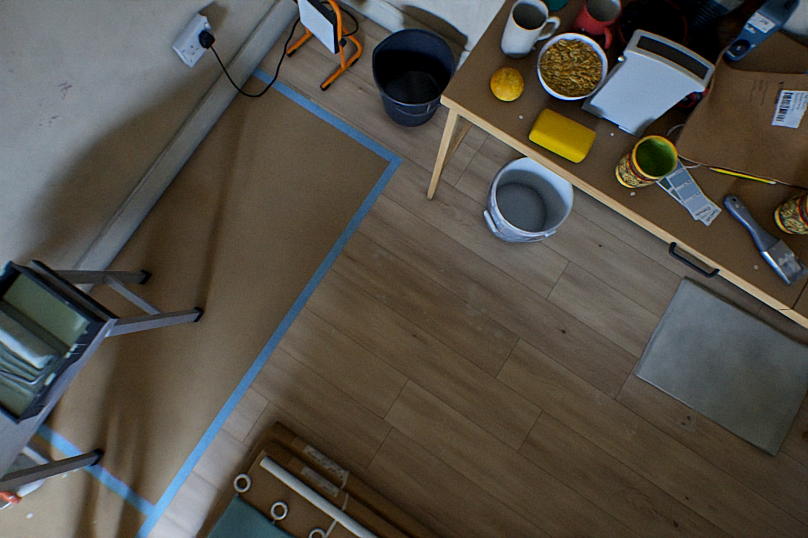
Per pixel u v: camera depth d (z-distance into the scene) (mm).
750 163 900
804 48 944
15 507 1555
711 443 1563
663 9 894
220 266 1663
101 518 1547
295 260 1664
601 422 1576
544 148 919
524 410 1584
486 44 952
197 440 1580
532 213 1675
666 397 1585
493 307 1634
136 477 1565
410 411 1587
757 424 1557
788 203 856
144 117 1429
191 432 1583
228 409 1593
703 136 911
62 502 1556
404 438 1575
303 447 1499
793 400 1545
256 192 1700
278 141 1727
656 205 901
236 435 1582
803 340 1607
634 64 758
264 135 1731
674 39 881
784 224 868
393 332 1625
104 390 1606
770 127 911
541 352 1610
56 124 1175
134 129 1421
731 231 892
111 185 1472
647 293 1635
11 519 1550
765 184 905
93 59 1162
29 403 1071
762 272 881
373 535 1284
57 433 1587
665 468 1553
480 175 1702
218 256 1668
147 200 1650
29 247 1325
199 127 1673
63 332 1123
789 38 970
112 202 1521
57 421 1593
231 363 1615
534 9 886
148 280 1659
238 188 1703
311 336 1626
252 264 1663
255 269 1660
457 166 1708
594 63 883
